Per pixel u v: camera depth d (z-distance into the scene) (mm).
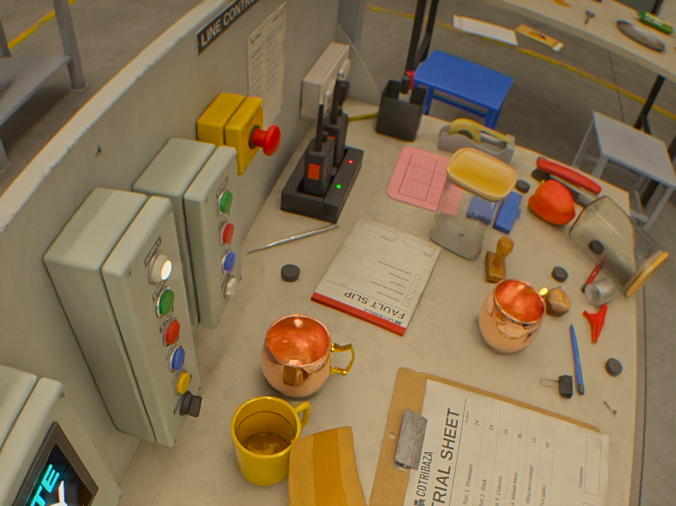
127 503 790
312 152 853
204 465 809
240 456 738
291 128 951
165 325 548
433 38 2605
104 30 2607
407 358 873
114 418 682
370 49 2508
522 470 811
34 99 2340
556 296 888
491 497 797
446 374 865
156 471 806
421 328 892
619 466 822
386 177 1015
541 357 882
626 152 1624
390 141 1058
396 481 803
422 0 1692
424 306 907
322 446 757
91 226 441
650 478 1694
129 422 678
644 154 1634
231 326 886
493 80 1725
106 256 433
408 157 1036
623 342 902
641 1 2711
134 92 446
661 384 1819
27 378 418
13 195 381
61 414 433
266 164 900
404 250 938
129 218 445
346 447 785
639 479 1692
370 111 1096
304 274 924
